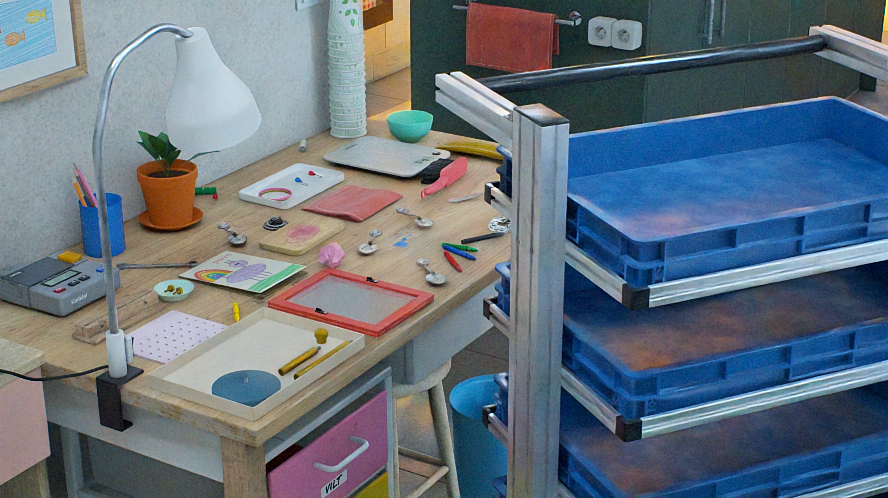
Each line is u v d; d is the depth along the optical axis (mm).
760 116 2300
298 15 3122
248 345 2299
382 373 2424
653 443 2216
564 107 4234
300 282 2493
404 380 2479
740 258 1891
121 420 2196
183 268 2579
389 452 2496
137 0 2699
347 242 2685
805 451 2069
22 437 2197
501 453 3104
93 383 2211
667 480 2121
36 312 2416
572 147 2179
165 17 2772
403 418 3639
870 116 2269
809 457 2056
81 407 2271
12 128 2504
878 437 2104
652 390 1908
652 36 4057
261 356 2264
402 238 2701
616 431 1911
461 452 3157
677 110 4323
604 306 2224
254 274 2529
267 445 2210
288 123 3169
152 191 2701
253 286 2479
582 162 2196
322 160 3095
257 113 2262
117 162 2740
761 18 4781
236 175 3013
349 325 2346
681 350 2089
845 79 5746
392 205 2855
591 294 2264
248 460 2102
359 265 2588
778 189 2154
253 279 2508
